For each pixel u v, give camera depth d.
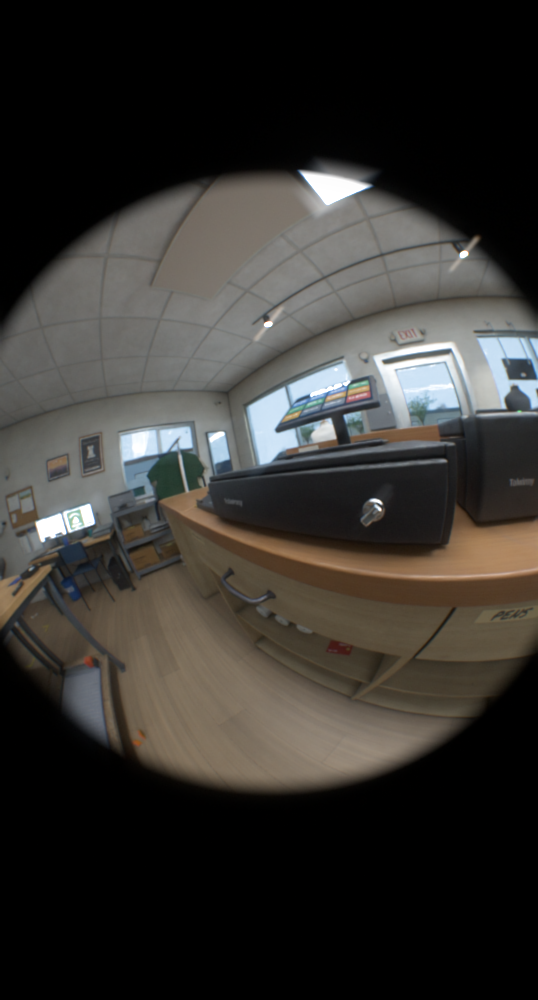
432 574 0.071
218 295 0.696
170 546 1.878
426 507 0.091
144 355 1.094
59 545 0.667
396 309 0.708
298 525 0.192
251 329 1.327
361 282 0.512
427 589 0.069
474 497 0.083
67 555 0.598
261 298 0.842
